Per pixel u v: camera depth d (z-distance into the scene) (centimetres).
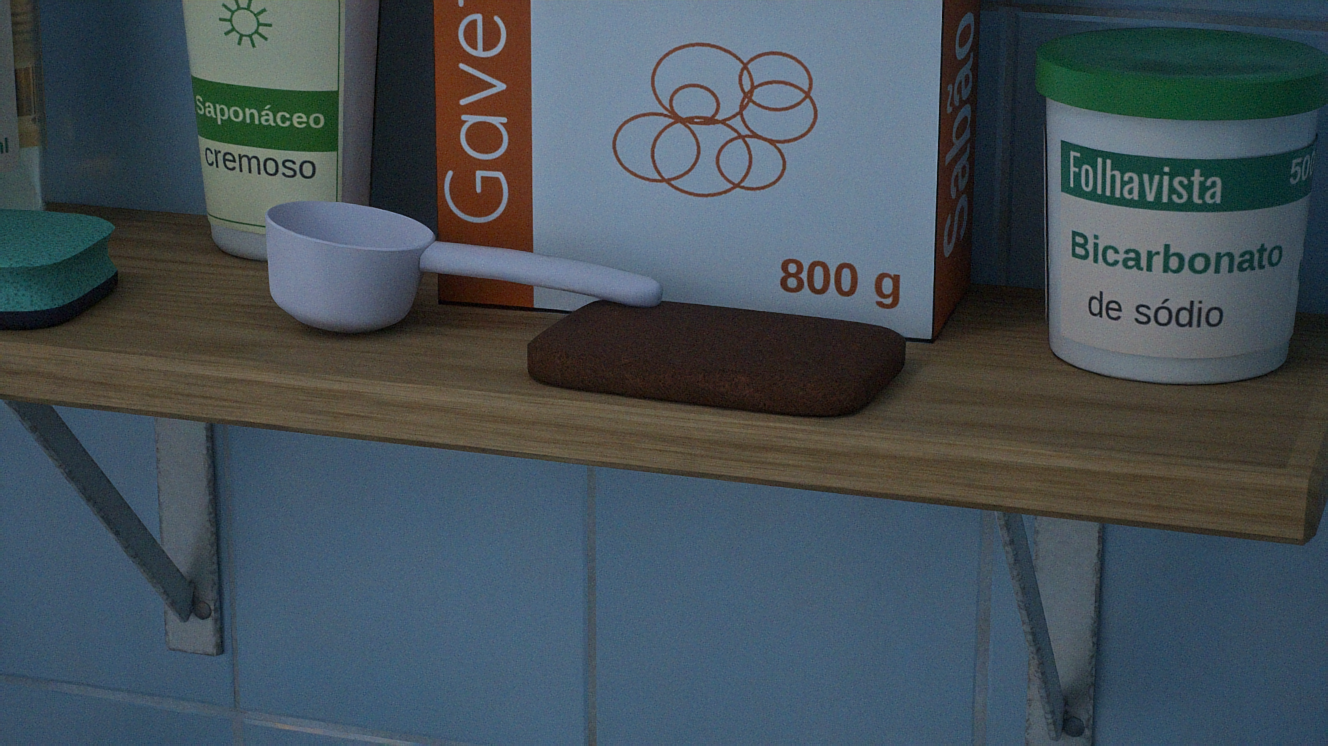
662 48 91.8
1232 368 88.0
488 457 107.8
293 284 91.4
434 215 105.7
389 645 111.4
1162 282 86.8
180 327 93.6
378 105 105.2
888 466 83.2
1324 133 94.6
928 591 103.6
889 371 87.3
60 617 116.0
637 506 106.4
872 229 91.6
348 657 112.2
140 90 108.1
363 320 91.7
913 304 92.0
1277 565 99.2
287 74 98.4
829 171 91.5
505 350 91.3
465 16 93.3
